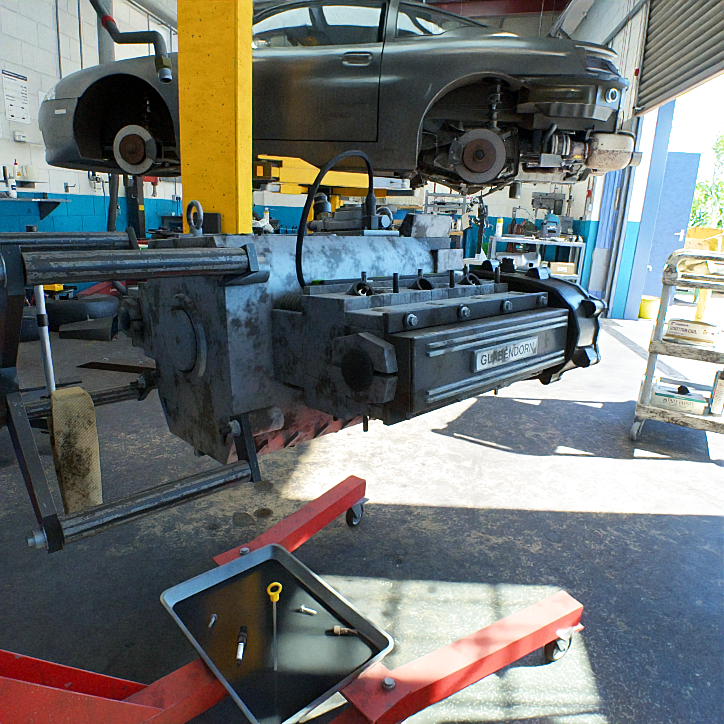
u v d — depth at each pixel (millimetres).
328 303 611
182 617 1068
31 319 1985
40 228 4940
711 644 1275
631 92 5397
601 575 1537
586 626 1333
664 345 2376
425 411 610
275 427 688
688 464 2301
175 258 522
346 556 1582
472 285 776
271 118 3206
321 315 625
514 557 1610
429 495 1957
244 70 2653
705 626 1336
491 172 3169
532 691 1135
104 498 1818
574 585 1490
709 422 2344
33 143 4729
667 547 1683
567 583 1498
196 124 2681
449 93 3368
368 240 835
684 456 2382
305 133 3200
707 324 2575
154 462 2099
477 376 605
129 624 1268
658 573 1551
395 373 548
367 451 2299
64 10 4885
